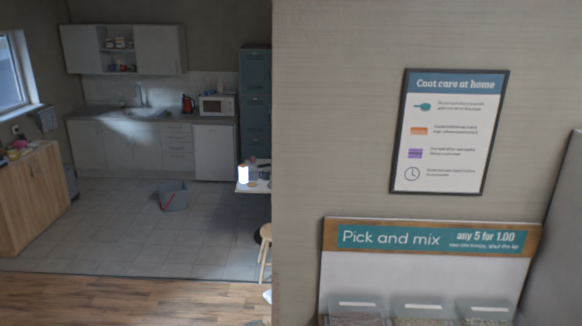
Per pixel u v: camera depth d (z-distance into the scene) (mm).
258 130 5272
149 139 5266
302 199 1686
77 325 3020
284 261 1814
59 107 5125
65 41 5076
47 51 4842
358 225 1669
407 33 1409
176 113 5374
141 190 5197
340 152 1596
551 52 1407
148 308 3197
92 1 5186
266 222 4467
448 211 1672
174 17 5210
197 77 5493
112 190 5190
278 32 1431
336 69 1471
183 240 4116
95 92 5653
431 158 1572
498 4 1357
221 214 4627
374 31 1413
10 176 3675
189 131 5193
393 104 1510
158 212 4659
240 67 4977
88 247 3983
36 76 4650
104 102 5703
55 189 4383
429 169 1590
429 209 1673
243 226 4384
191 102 5370
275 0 1391
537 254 1695
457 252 1696
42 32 4735
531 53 1412
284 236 1762
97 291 3379
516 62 1427
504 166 1581
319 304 1866
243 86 5058
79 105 5601
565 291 1513
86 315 3118
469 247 1682
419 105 1493
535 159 1563
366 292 1825
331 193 1668
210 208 4760
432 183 1613
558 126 1508
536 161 1566
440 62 1441
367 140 1570
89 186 5296
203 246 4018
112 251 3923
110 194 5082
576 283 1455
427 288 1798
